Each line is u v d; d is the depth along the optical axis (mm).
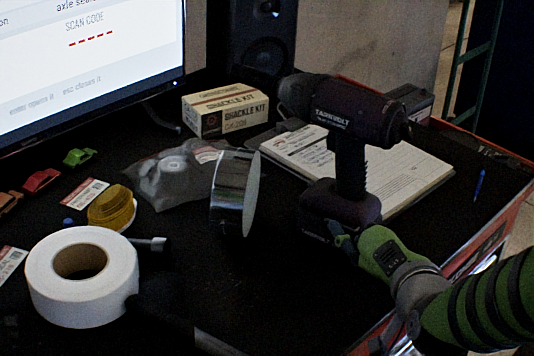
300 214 995
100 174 1143
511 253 2668
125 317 868
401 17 2663
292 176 1166
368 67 2639
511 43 3007
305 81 904
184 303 897
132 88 1225
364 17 2461
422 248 1018
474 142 1371
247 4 1258
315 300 915
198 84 1445
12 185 1101
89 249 915
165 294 909
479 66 3187
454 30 4778
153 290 915
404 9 2653
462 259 1059
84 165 1163
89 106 1167
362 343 875
